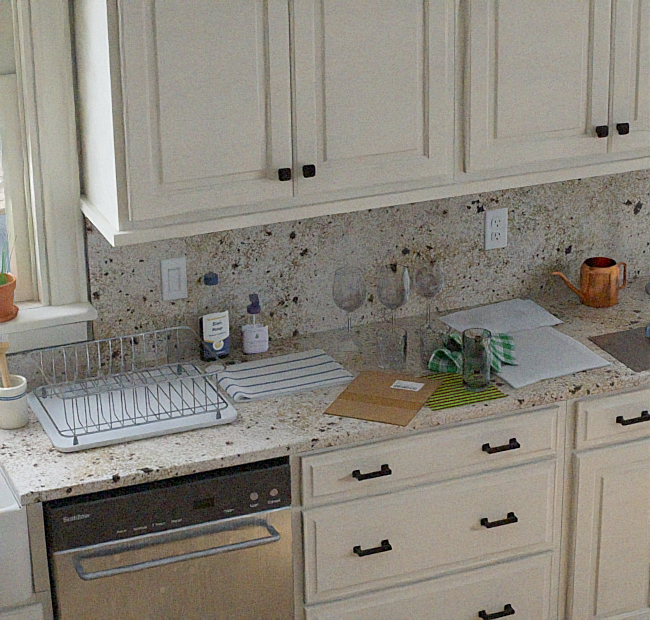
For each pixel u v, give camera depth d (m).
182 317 4.726
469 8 4.380
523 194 5.001
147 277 4.648
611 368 4.633
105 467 4.150
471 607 4.656
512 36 4.450
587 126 4.631
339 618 4.505
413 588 4.570
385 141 4.415
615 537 4.767
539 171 4.632
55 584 4.154
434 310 5.018
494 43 4.446
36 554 4.135
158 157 4.208
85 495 4.136
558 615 4.810
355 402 4.455
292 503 4.358
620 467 4.702
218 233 4.683
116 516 4.141
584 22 4.525
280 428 4.334
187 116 4.193
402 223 4.884
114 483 4.108
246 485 4.248
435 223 4.924
